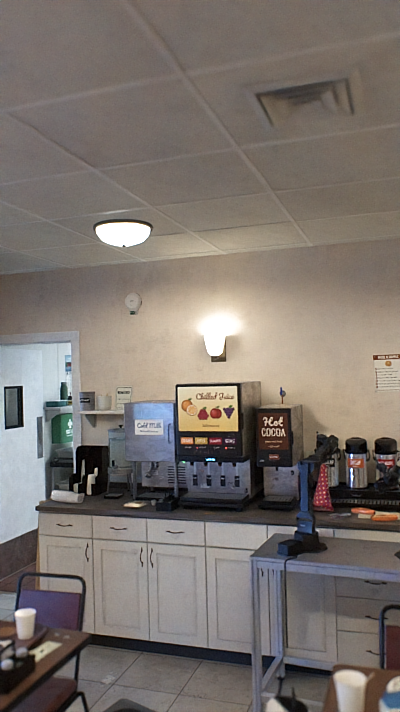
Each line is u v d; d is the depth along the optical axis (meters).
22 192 2.785
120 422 4.596
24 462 5.648
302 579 3.477
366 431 4.018
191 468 3.966
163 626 3.748
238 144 2.269
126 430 4.065
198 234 3.719
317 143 2.282
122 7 1.405
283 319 4.206
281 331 4.209
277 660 3.408
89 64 1.659
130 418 4.056
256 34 1.533
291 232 3.730
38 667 2.117
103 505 3.984
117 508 3.883
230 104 1.930
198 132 2.149
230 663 3.681
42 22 1.455
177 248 4.116
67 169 2.494
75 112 1.958
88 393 4.513
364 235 3.866
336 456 3.882
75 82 1.758
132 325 4.575
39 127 2.068
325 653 3.429
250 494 3.837
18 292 4.904
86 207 3.060
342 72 1.728
